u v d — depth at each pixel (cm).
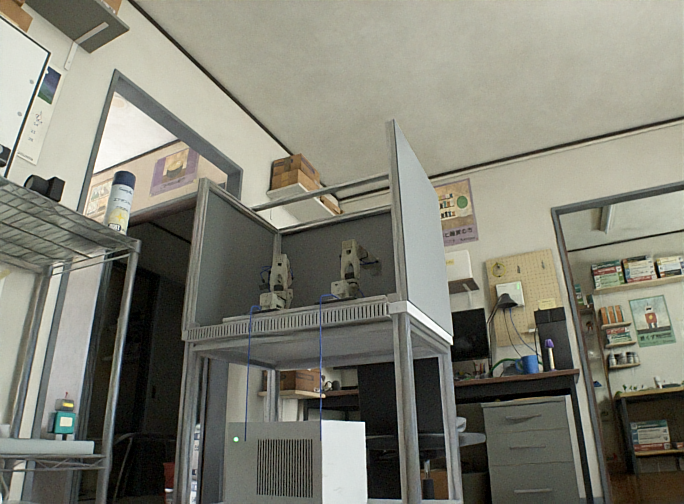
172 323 409.0
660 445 374.5
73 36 165.8
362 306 133.2
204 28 219.4
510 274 301.1
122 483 376.3
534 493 199.4
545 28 223.0
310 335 140.9
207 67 244.1
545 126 298.9
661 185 278.3
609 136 305.2
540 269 293.6
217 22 216.5
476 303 306.2
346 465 148.0
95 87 175.2
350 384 324.1
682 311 436.0
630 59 241.2
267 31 223.3
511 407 217.6
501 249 311.8
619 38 227.6
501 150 324.8
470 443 187.1
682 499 232.1
